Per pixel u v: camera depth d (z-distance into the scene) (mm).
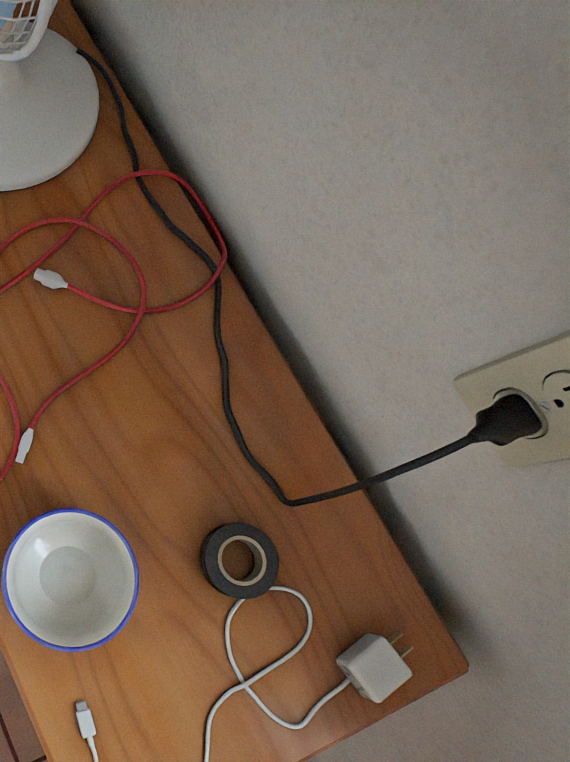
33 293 592
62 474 547
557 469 374
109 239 602
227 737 492
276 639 510
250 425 558
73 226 606
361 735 858
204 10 505
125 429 557
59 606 509
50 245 606
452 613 537
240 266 625
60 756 488
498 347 376
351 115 407
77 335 581
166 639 511
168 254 603
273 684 502
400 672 480
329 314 520
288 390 566
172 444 553
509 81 305
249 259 603
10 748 1295
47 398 565
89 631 489
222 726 494
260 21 450
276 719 492
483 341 385
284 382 568
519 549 431
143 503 540
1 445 554
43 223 606
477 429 366
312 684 501
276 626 513
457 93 332
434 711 638
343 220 456
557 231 314
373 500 578
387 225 418
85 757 488
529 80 296
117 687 501
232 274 597
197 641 510
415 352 444
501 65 305
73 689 501
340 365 536
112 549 510
